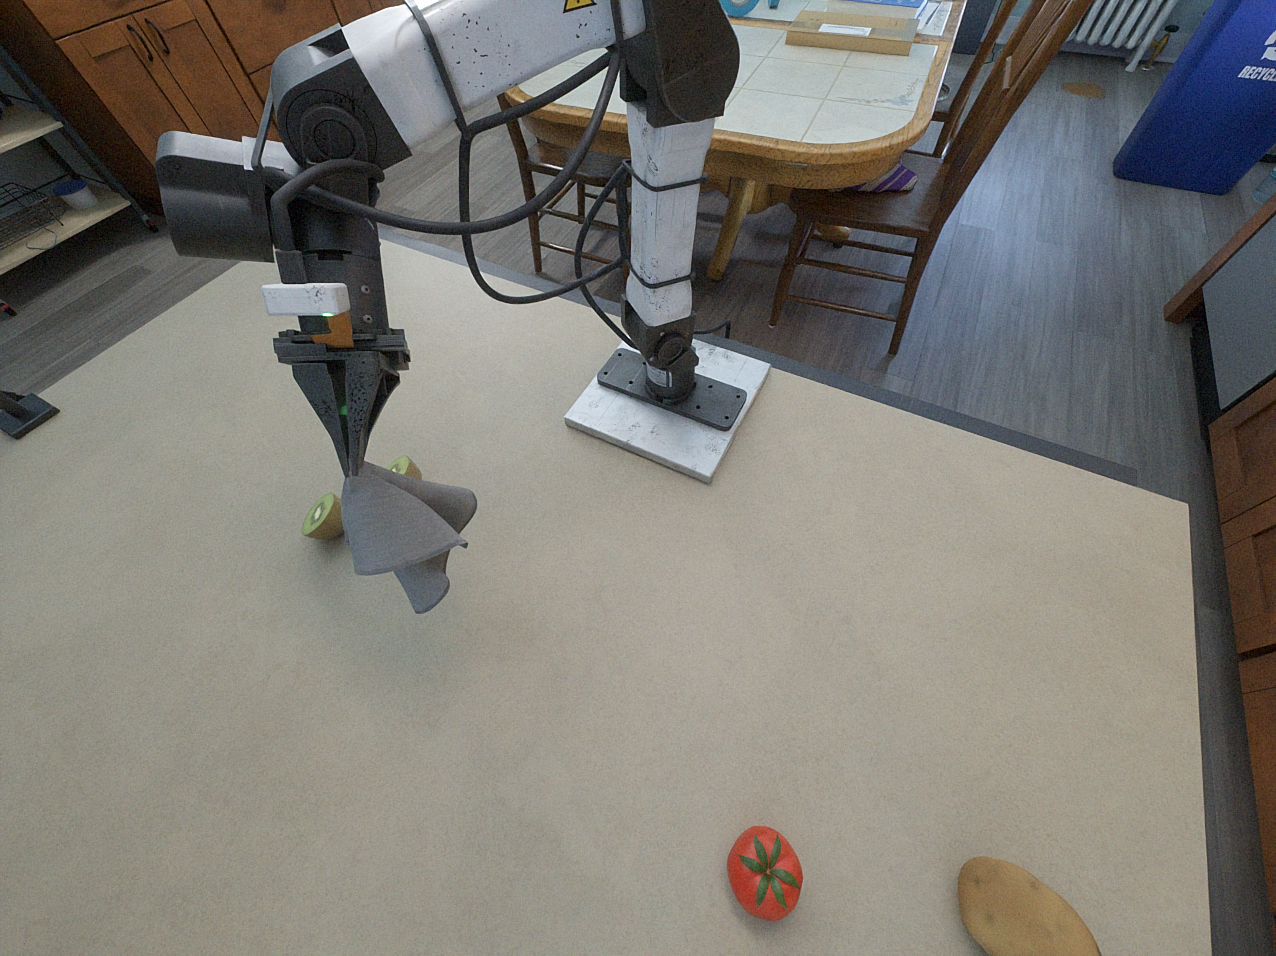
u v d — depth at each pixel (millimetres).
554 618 551
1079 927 362
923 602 545
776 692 502
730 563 579
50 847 454
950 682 501
